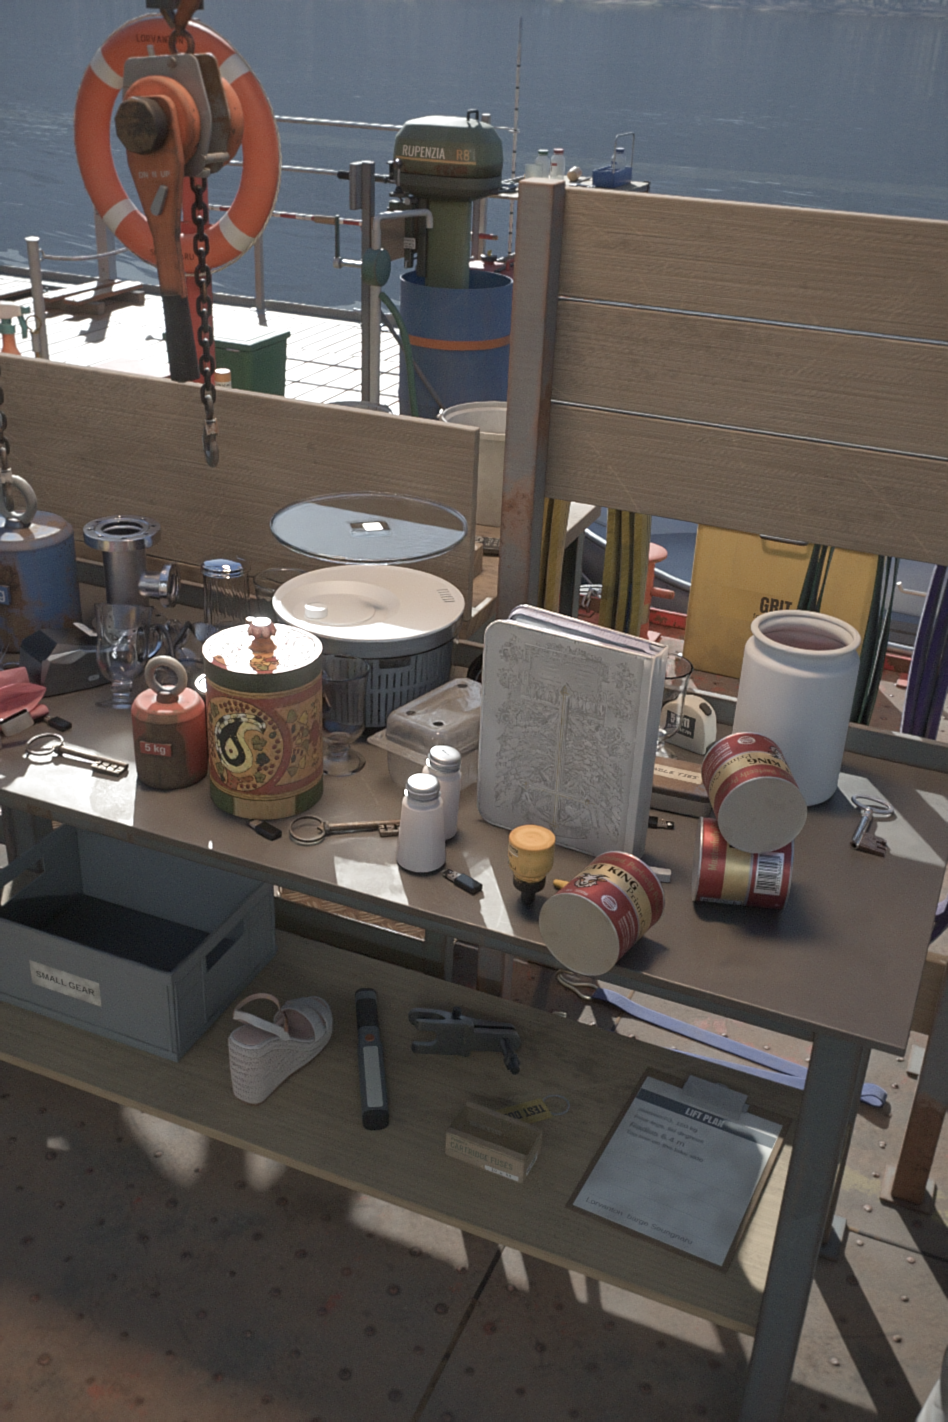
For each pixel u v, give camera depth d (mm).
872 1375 1962
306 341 7558
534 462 1967
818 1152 1491
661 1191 1905
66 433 2278
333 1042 2155
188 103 1550
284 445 2120
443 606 1887
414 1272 2089
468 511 2041
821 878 1605
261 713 1605
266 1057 1994
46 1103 2373
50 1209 2169
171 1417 1863
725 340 1841
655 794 1717
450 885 1564
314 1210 2188
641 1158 1957
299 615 1872
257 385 5166
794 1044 2582
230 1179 2238
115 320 7839
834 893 1579
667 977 1431
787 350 1814
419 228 5681
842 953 1479
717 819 1471
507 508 2014
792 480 1882
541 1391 1919
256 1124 1994
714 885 1507
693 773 1740
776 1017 1391
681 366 1878
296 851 1613
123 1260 2088
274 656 1622
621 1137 1992
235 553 2068
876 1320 2045
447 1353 1965
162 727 1683
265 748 1627
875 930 1518
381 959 2500
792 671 1659
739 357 1842
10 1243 2109
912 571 5831
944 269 1700
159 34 3937
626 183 6912
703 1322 2030
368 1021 2152
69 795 1704
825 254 1747
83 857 2426
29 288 8574
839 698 1680
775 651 1673
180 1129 2332
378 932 2476
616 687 1520
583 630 1555
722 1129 2014
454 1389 1917
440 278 5752
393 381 6856
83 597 2250
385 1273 2086
